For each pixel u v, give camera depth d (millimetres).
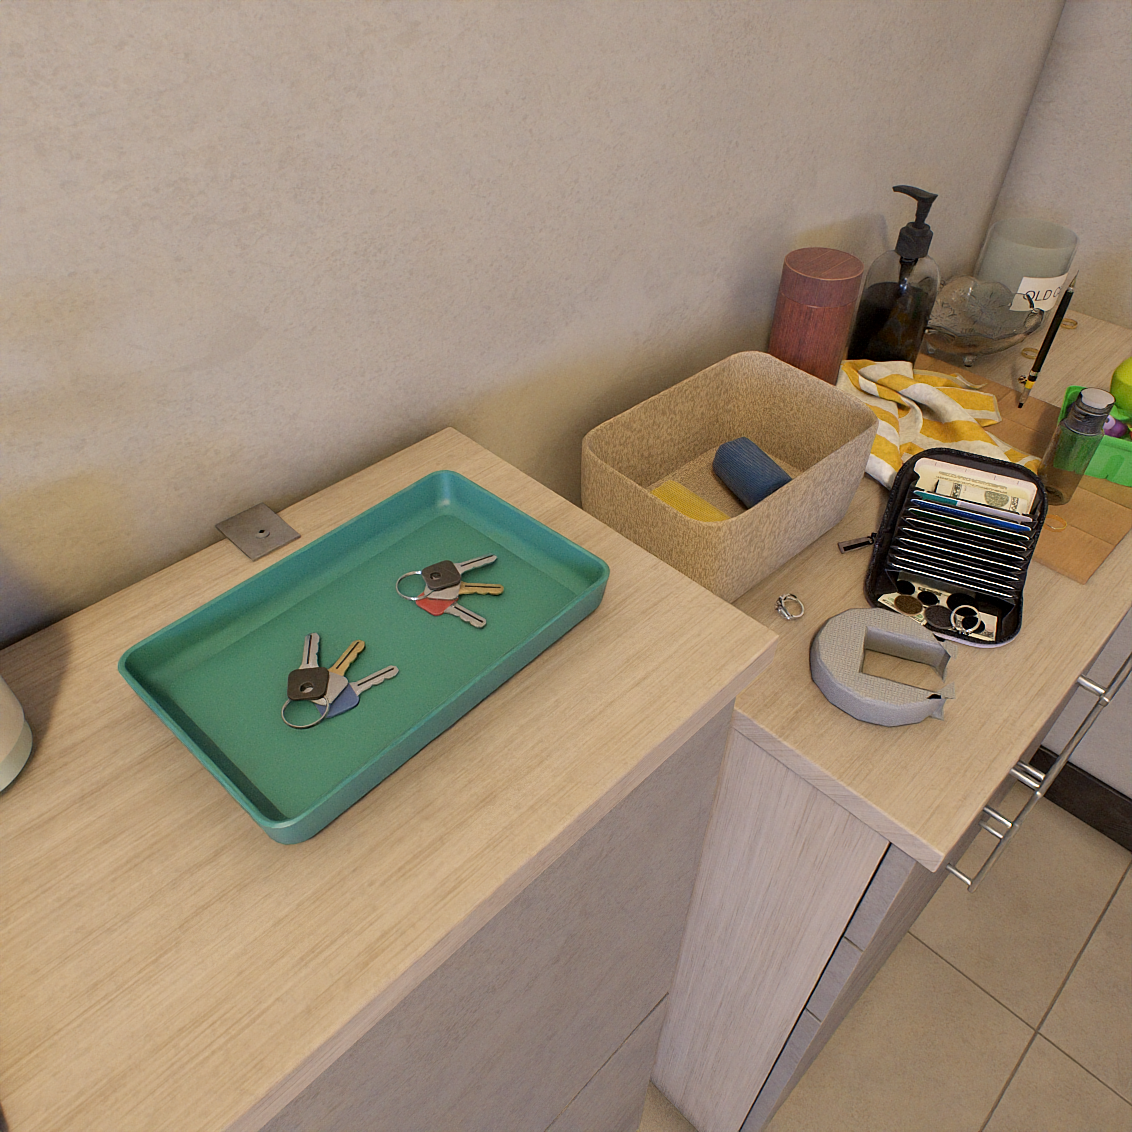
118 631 423
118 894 325
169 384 420
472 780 363
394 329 502
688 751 451
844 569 682
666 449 730
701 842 567
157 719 384
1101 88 943
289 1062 283
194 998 298
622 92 536
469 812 352
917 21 738
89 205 357
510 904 379
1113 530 714
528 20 462
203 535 478
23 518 402
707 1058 954
